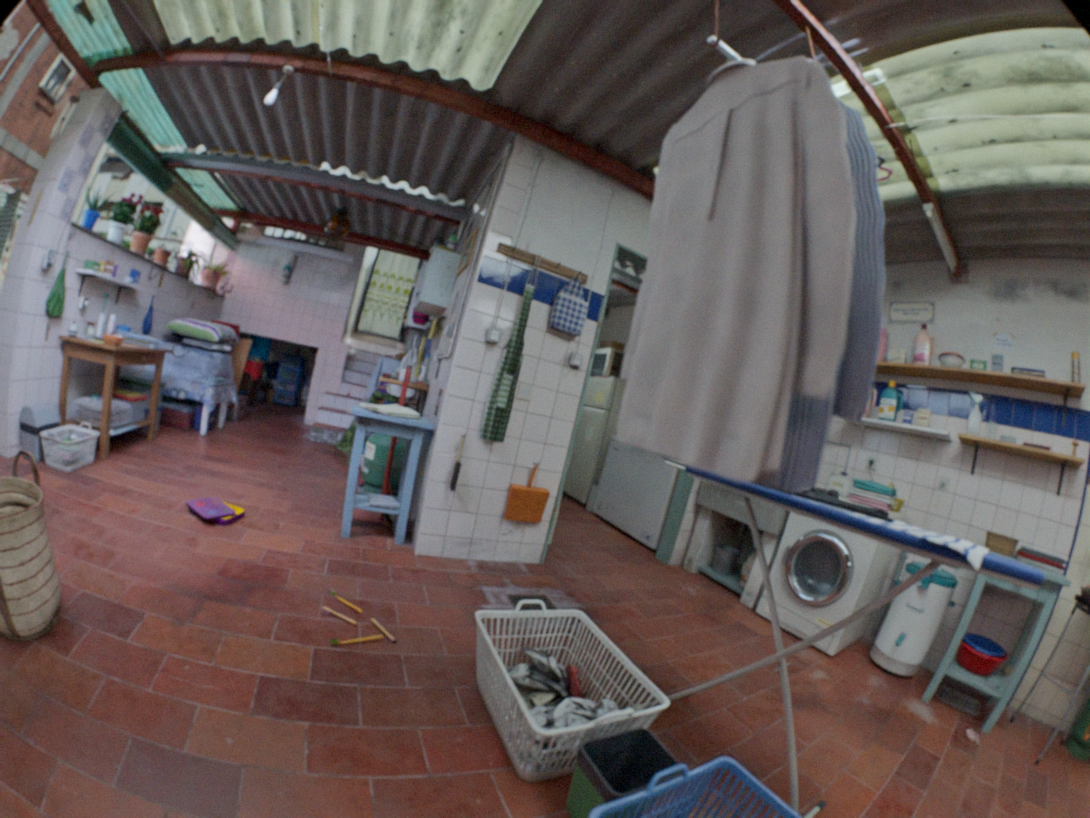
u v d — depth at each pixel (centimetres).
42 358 112.7
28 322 91.9
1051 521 86.8
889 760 74.4
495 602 174.9
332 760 66.5
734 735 101.7
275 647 98.2
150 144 156.9
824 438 48.7
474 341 200.1
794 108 41.5
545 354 216.8
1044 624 60.7
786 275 43.1
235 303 420.5
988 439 123.6
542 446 224.6
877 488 162.9
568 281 214.9
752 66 47.7
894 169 123.8
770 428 44.6
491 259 196.3
